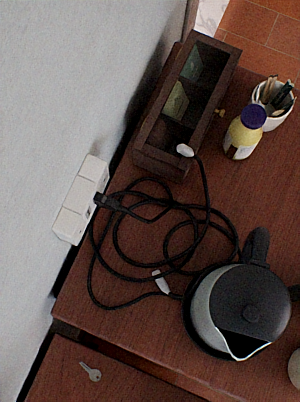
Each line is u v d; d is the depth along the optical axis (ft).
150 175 3.206
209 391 5.804
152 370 5.845
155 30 2.955
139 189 3.186
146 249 3.105
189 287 2.990
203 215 3.154
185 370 2.957
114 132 3.010
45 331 3.501
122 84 2.698
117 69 2.461
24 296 2.512
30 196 1.954
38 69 1.527
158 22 2.945
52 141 1.940
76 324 3.008
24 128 1.611
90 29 1.837
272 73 6.654
